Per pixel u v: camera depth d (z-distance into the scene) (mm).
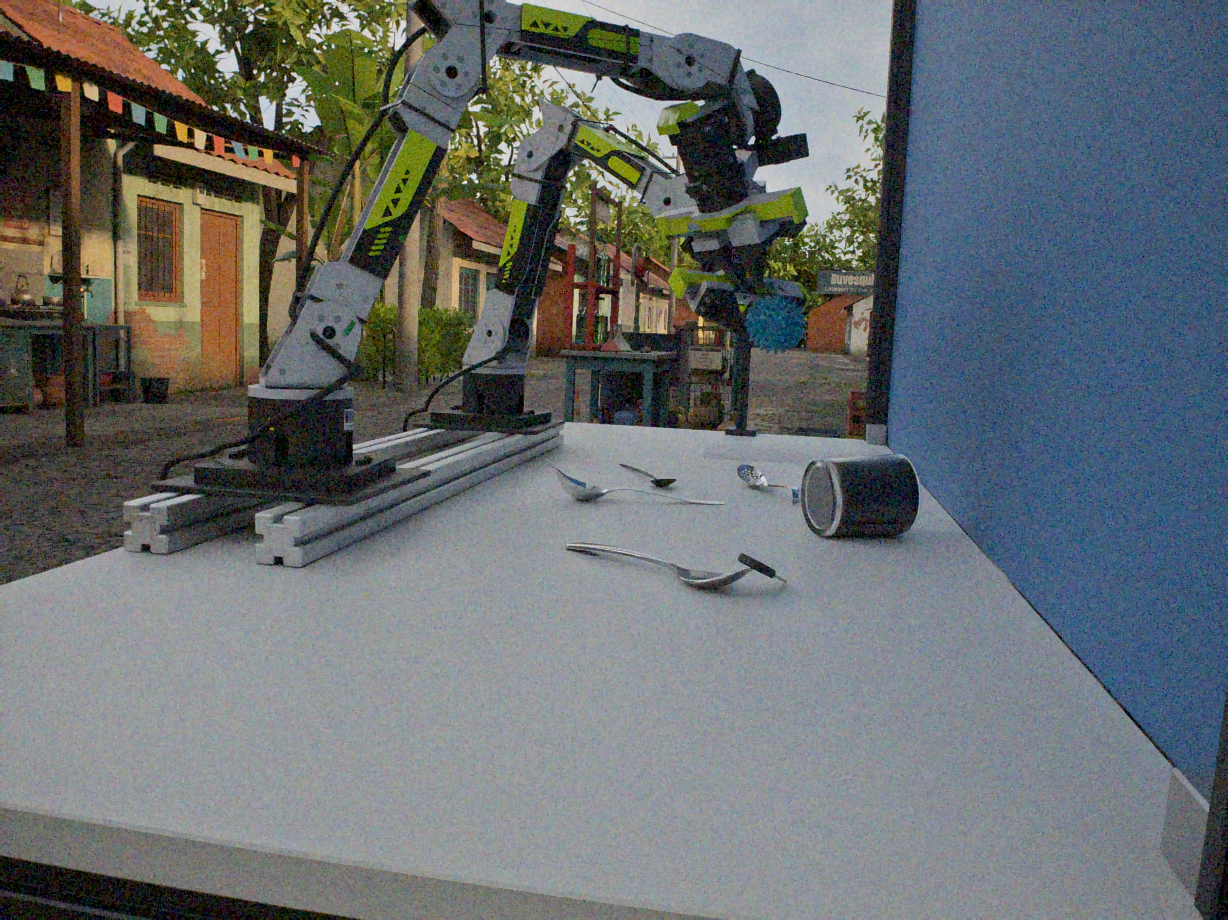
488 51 897
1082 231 668
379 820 381
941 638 650
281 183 11778
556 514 1028
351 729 465
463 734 466
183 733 450
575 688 533
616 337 6005
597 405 6581
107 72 6059
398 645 590
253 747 440
